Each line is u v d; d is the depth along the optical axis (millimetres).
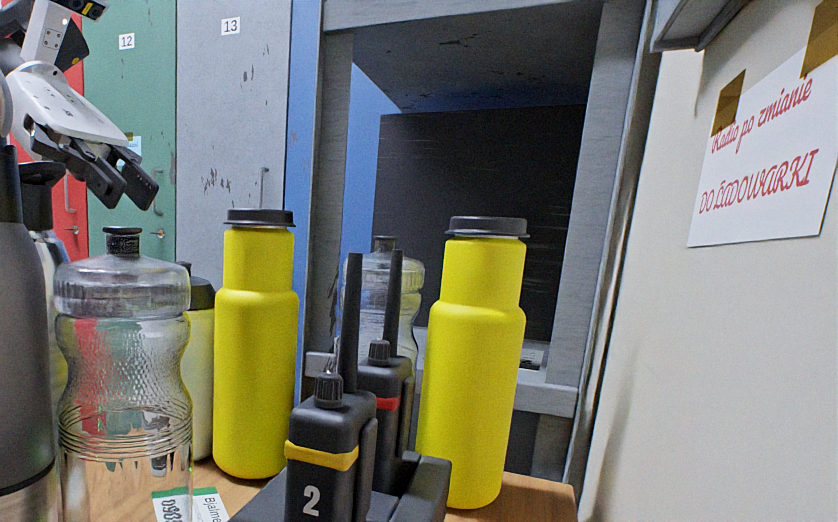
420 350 670
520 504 452
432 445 431
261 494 341
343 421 250
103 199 498
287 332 448
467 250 395
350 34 558
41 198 318
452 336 406
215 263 1408
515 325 397
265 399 450
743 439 197
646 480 314
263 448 460
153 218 1467
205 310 481
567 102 793
